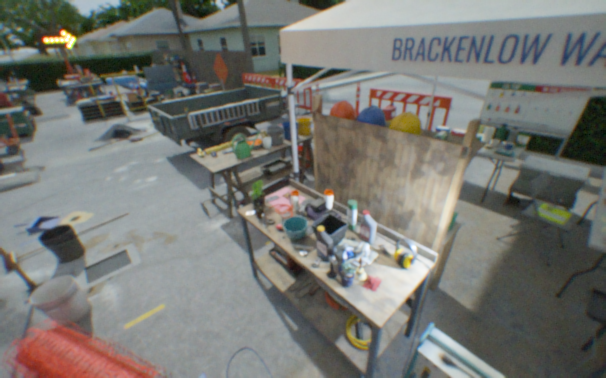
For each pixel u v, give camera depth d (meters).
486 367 1.329
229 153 3.563
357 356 1.766
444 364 1.349
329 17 1.830
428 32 1.263
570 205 3.091
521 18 1.009
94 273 2.863
